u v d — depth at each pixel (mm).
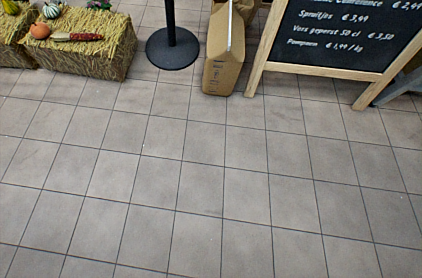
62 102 1242
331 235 924
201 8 1633
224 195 1001
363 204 982
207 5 1649
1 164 1072
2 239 920
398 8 834
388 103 1234
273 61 1072
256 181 1031
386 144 1117
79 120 1187
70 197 999
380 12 852
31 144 1122
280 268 870
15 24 1203
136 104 1235
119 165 1069
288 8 888
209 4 1655
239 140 1130
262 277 856
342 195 1000
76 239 919
